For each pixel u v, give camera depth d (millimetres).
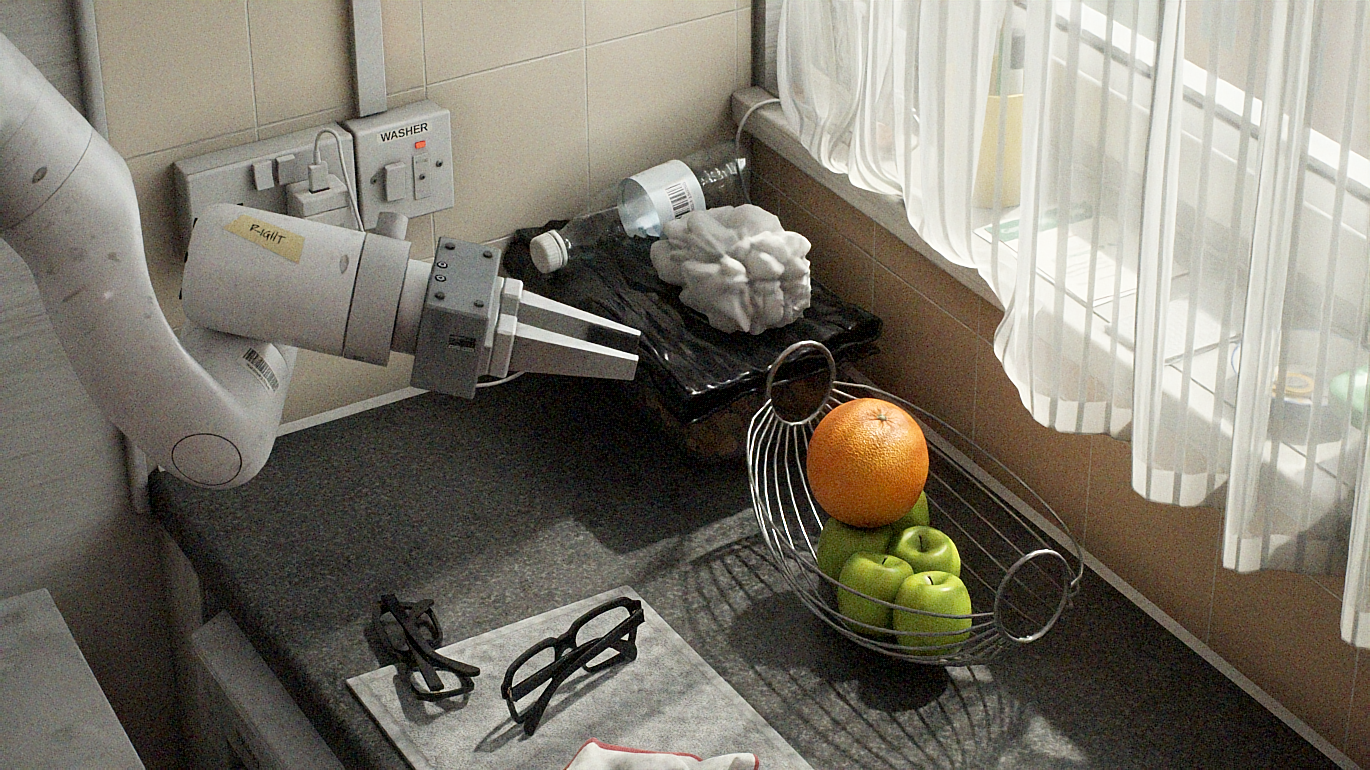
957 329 2223
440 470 2260
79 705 1973
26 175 1578
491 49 2267
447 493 2229
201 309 1633
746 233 2234
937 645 1972
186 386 1612
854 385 2159
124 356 1603
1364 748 1888
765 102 2376
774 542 2162
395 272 1635
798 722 1961
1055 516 2021
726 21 2381
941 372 2261
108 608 2307
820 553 2068
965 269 2149
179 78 2128
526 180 2340
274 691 2118
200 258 1622
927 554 2035
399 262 1639
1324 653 1902
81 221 1599
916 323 2277
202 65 2134
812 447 2040
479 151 2303
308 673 2018
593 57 2324
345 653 2038
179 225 2181
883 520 2036
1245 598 1968
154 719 2380
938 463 2262
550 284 2297
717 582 2115
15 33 2049
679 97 2388
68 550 2263
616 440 2298
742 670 2016
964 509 2201
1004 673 2009
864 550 2046
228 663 2161
